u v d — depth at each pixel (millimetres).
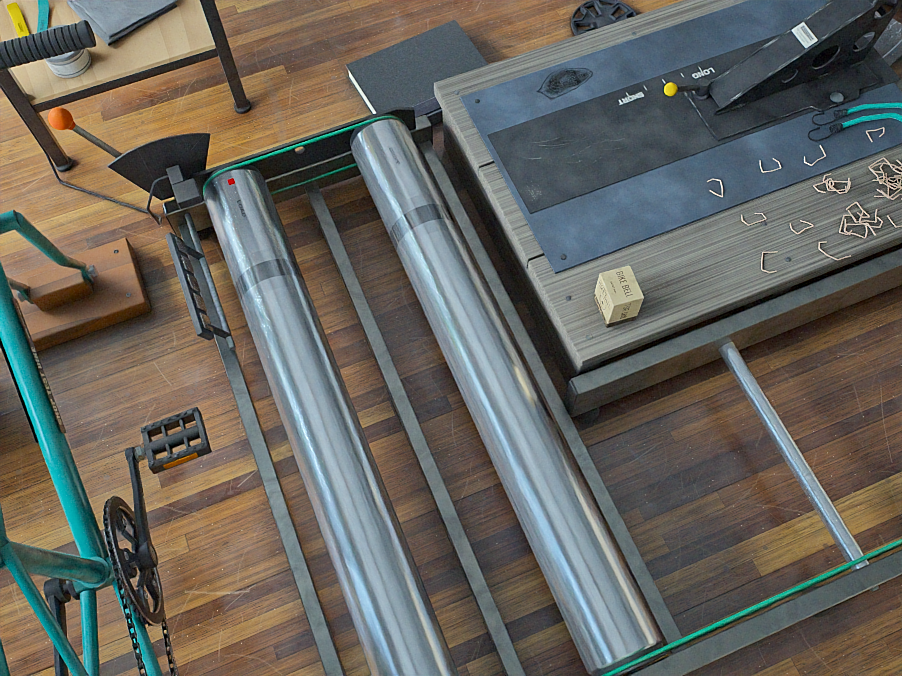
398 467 1491
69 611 1398
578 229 1480
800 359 1563
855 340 1577
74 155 1794
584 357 1380
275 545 1437
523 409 1339
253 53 1905
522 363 1398
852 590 1247
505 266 1659
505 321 1549
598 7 1931
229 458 1504
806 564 1407
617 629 1196
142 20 1679
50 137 1694
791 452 1382
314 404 1348
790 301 1451
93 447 1517
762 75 1539
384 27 1931
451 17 1940
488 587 1343
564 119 1581
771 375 1551
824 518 1342
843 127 1551
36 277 1568
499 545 1430
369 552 1248
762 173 1522
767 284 1431
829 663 1341
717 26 1673
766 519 1440
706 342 1422
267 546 1437
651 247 1466
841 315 1600
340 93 1852
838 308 1548
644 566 1351
